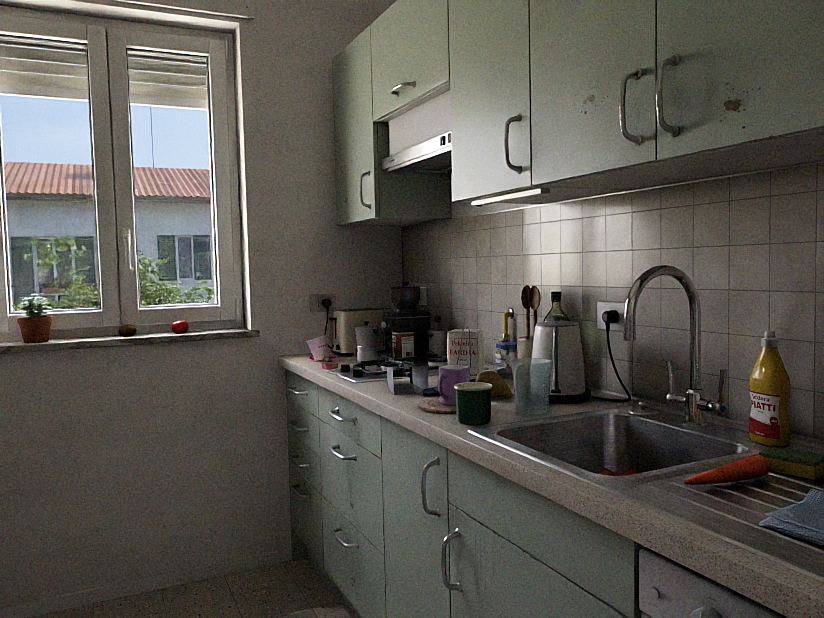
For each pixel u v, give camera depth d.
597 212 1.883
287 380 2.855
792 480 1.114
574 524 1.142
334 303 2.956
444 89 2.072
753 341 1.453
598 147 1.402
